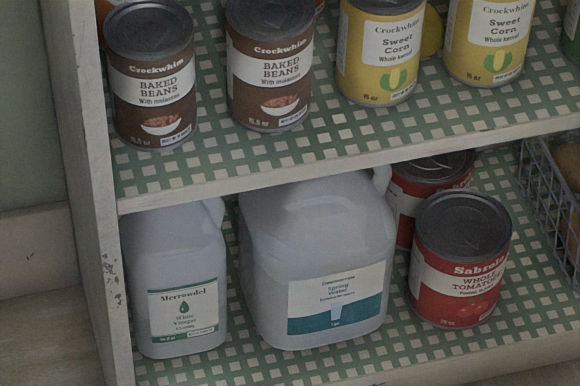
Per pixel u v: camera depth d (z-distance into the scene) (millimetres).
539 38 1351
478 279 1506
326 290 1474
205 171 1245
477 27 1257
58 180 1615
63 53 1213
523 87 1310
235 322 1579
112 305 1328
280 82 1227
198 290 1463
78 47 1079
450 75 1319
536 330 1572
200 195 1244
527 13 1253
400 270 1625
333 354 1552
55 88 1447
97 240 1268
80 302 1725
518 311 1588
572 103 1297
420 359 1547
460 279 1503
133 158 1255
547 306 1592
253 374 1535
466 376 1639
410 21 1222
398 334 1568
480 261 1481
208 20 1368
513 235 1657
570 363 1668
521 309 1590
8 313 1715
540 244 1649
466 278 1501
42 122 1541
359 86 1279
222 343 1561
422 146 1269
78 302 1725
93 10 1056
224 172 1244
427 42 1323
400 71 1264
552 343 1578
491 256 1482
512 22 1250
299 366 1542
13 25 1430
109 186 1204
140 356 1550
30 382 1652
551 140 1752
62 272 1713
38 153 1575
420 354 1552
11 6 1411
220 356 1550
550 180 1587
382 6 1215
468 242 1494
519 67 1308
